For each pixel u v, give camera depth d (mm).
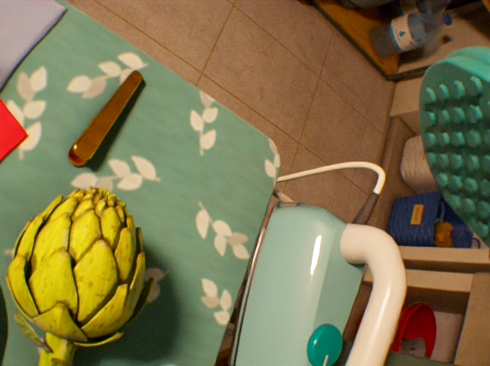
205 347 365
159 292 343
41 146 293
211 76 1465
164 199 352
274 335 370
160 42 1350
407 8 1911
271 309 379
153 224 344
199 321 364
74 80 310
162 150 353
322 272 375
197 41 1437
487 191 57
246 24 1575
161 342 340
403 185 2054
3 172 274
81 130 312
